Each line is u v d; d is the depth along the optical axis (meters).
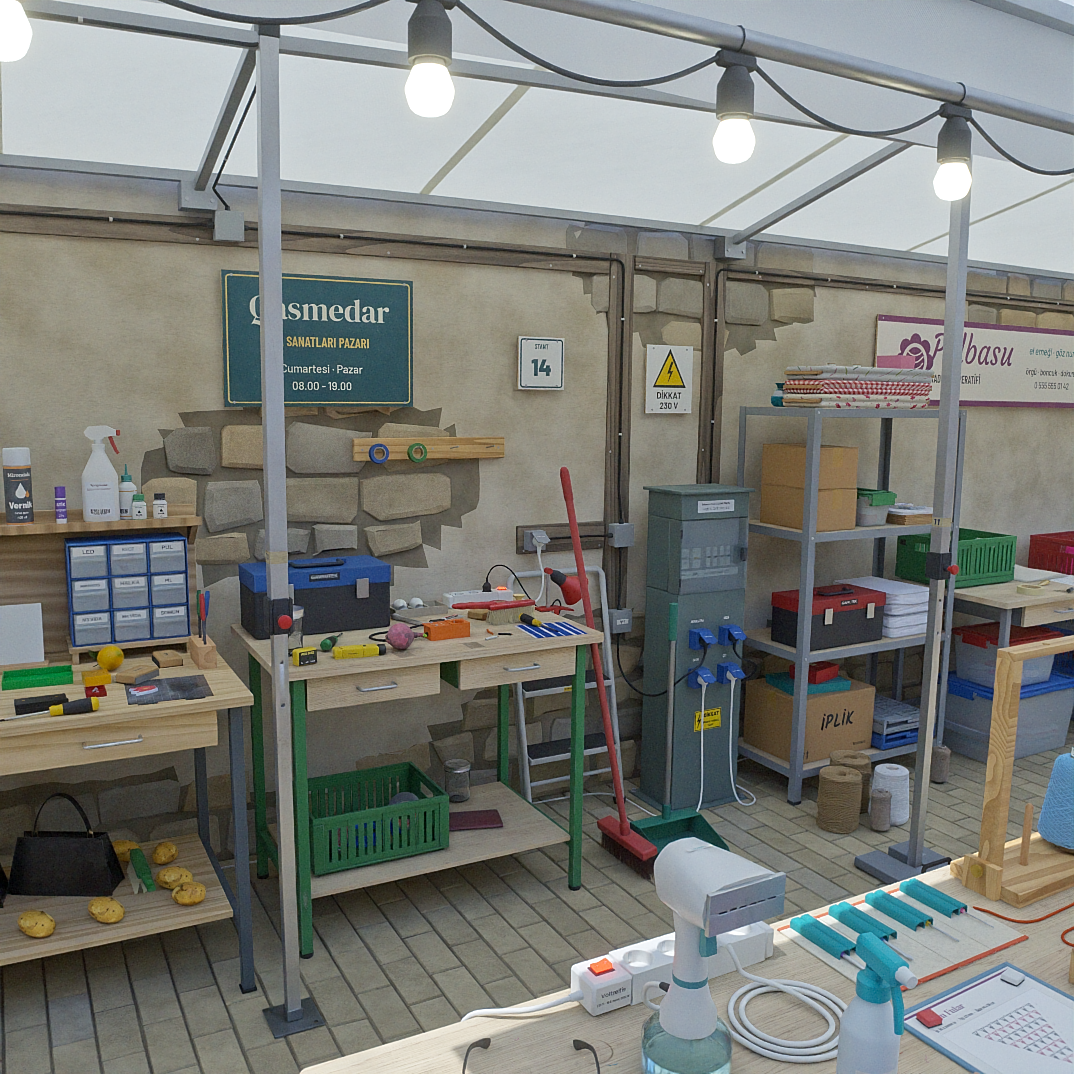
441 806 2.821
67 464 2.748
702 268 3.660
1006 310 4.527
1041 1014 1.154
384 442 3.154
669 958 1.214
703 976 1.035
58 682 2.355
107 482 2.573
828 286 3.967
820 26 1.286
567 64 1.112
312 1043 2.239
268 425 2.101
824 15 1.287
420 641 2.751
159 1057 2.173
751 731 3.861
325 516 3.123
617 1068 1.070
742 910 0.956
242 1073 2.129
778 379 3.922
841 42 1.305
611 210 3.364
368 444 3.130
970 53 1.420
